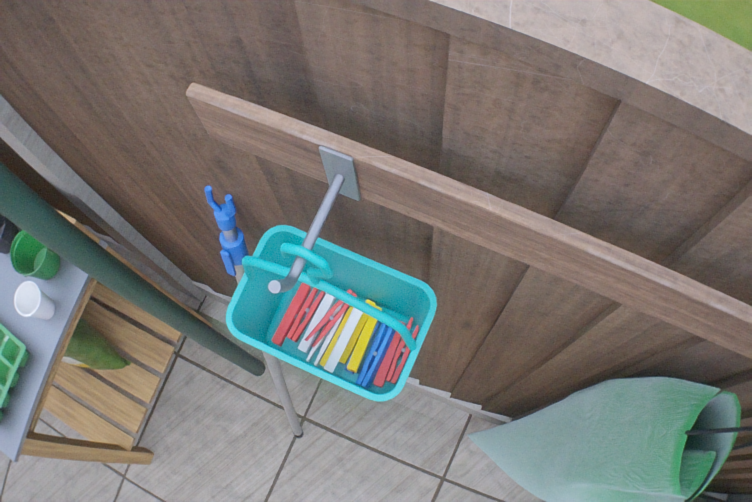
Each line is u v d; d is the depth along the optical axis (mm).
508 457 1217
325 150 429
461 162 475
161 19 467
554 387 1135
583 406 881
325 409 2007
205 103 448
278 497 1925
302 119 545
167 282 2149
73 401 1812
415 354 596
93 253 891
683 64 294
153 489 1935
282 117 437
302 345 716
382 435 1977
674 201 402
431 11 316
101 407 1806
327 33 390
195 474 1951
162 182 968
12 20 597
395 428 1983
